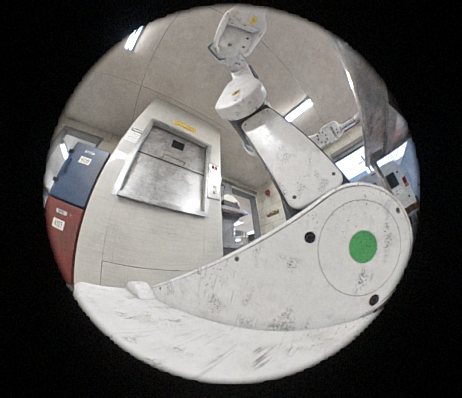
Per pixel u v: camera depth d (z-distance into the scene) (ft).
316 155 0.569
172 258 2.471
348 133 5.785
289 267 0.348
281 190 0.618
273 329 0.273
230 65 1.572
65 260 1.179
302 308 0.268
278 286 0.338
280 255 0.380
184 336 0.238
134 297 0.495
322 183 0.507
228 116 1.030
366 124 1.110
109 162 2.273
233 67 1.597
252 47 0.803
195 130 4.859
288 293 0.312
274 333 0.244
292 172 0.613
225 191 8.786
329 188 0.481
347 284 0.230
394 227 0.195
